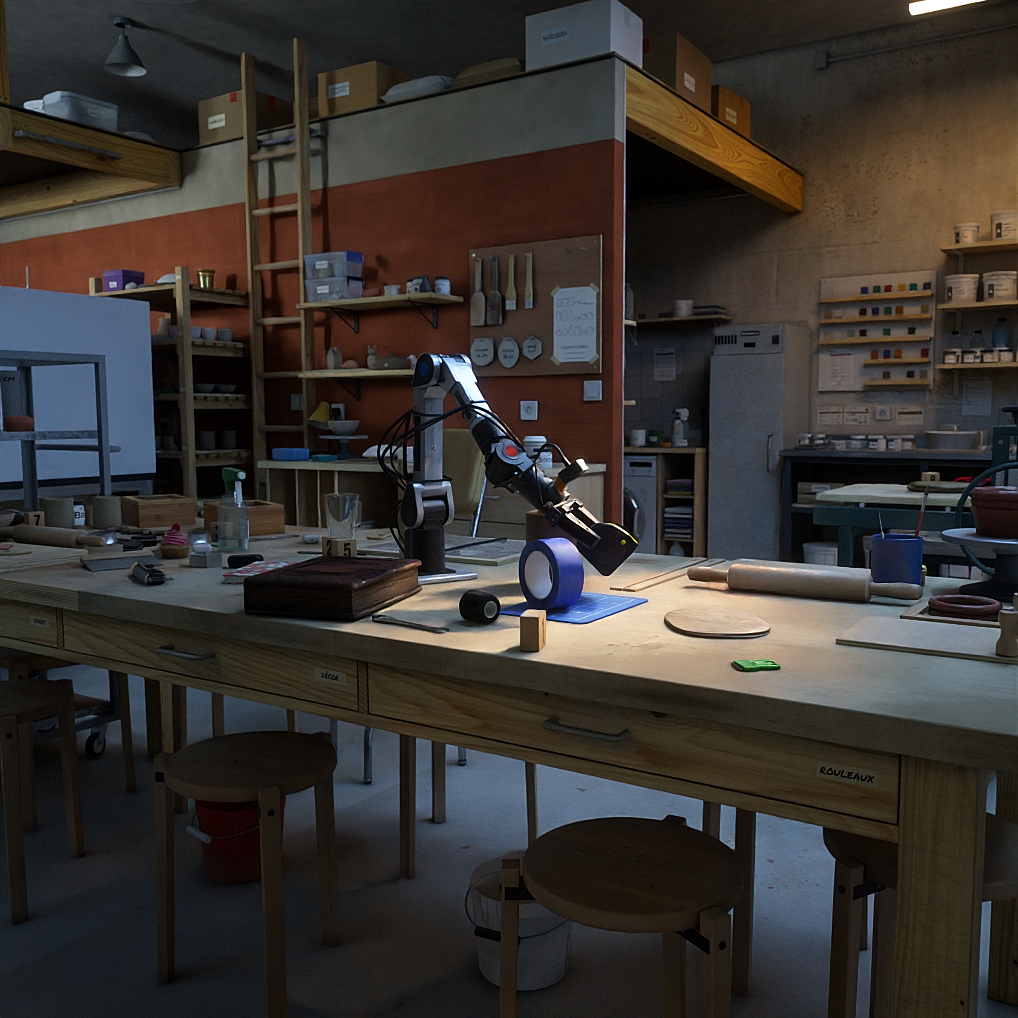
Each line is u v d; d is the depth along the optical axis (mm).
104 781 3043
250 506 2731
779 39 5791
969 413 5553
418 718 1513
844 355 5880
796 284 6017
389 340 4662
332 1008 1875
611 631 1510
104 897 2311
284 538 2665
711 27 5603
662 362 6522
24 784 2665
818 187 5896
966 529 1864
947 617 1556
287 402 5057
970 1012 1128
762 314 6146
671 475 6111
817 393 6004
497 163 4257
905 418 5740
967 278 5321
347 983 1957
